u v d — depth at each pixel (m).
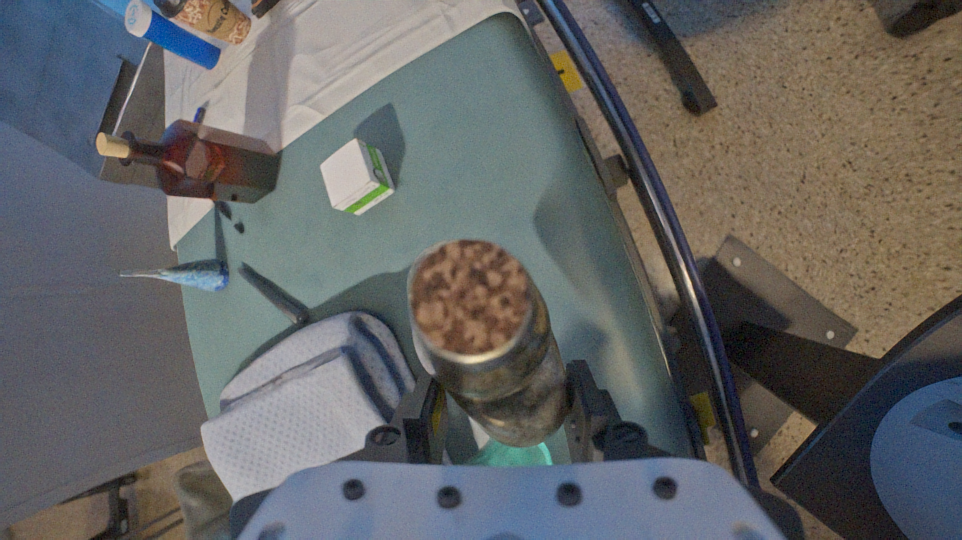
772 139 0.774
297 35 0.450
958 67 0.660
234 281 0.467
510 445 0.125
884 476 0.230
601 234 0.311
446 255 0.073
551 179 0.319
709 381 0.385
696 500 0.057
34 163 0.930
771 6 0.772
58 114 0.762
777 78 0.767
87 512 2.018
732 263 0.800
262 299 0.442
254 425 0.375
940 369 0.229
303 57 0.440
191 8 0.411
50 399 0.804
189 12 0.413
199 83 0.546
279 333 0.428
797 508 0.712
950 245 0.645
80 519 2.041
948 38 0.668
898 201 0.671
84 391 0.854
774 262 0.770
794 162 0.753
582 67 0.448
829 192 0.721
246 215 0.463
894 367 0.236
